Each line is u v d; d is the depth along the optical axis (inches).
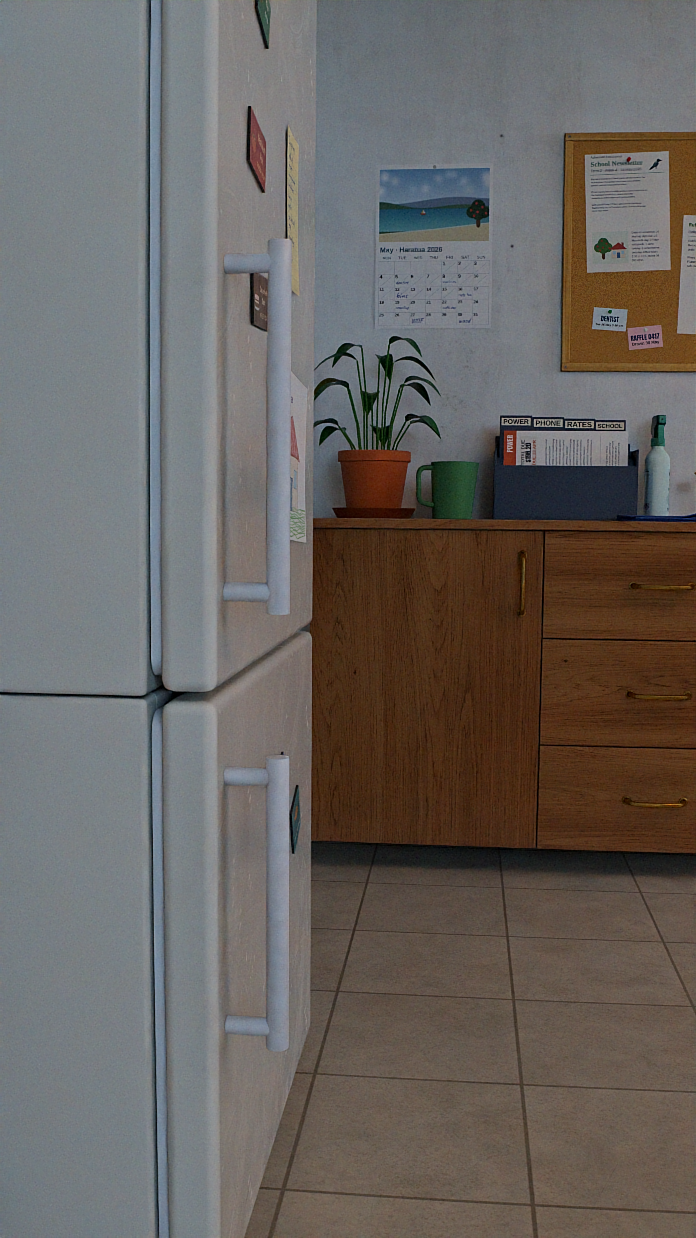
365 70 115.66
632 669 101.53
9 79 39.74
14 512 41.11
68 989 42.55
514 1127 61.12
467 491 103.79
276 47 50.99
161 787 41.97
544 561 101.49
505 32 113.94
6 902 42.49
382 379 118.30
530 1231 51.90
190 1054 42.29
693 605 100.49
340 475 119.62
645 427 116.07
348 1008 76.22
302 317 60.80
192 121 39.24
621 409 116.15
